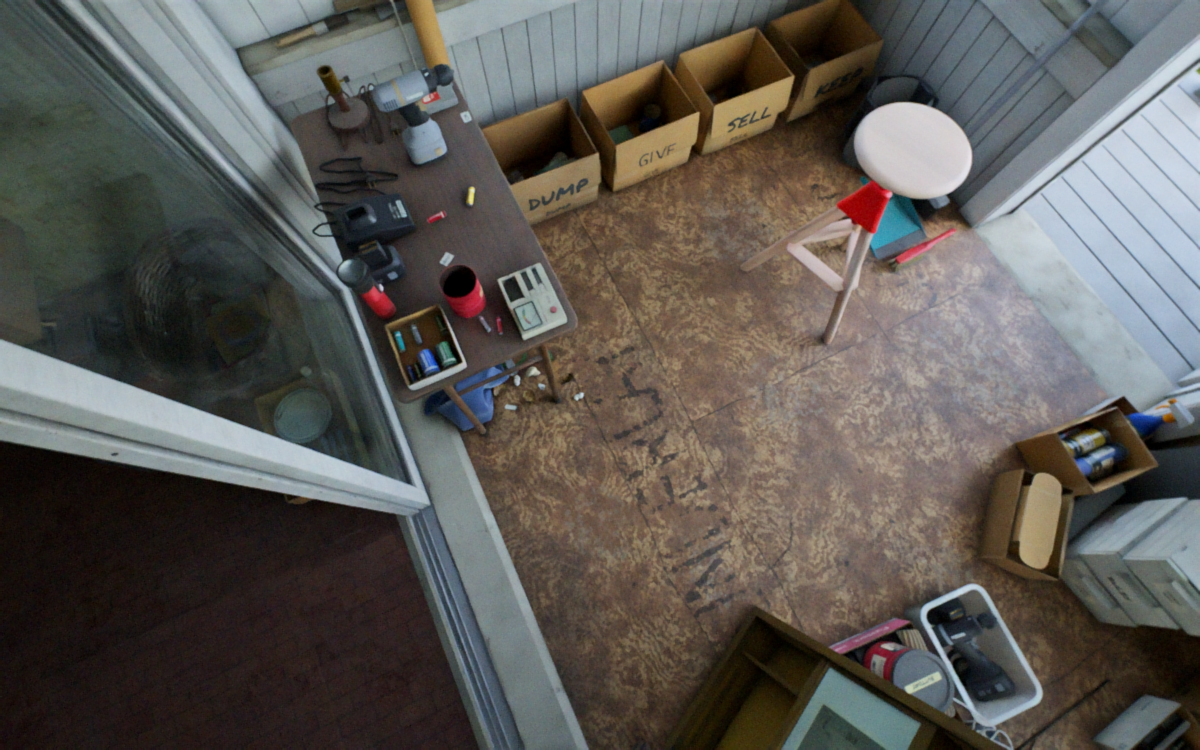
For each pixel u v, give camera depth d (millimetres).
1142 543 1531
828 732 1241
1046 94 1736
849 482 1851
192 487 1839
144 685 1654
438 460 1858
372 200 1288
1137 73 1494
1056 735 1620
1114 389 1952
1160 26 1412
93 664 1672
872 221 1580
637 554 1777
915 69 2119
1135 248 2139
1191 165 2266
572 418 1918
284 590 1739
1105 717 1635
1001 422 1918
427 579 1740
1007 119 1879
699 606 1728
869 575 1759
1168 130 2319
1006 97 1757
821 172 2246
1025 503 1681
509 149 2132
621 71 2154
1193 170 2255
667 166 2218
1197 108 2356
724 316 2042
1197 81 2403
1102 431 1782
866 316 2044
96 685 1654
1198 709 1565
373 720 1627
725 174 2242
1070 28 1552
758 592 1742
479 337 1236
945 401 1941
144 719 1626
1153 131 2317
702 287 2080
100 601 1727
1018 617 1721
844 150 2258
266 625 1707
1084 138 1709
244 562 1765
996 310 2053
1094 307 2053
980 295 2073
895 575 1759
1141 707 1617
